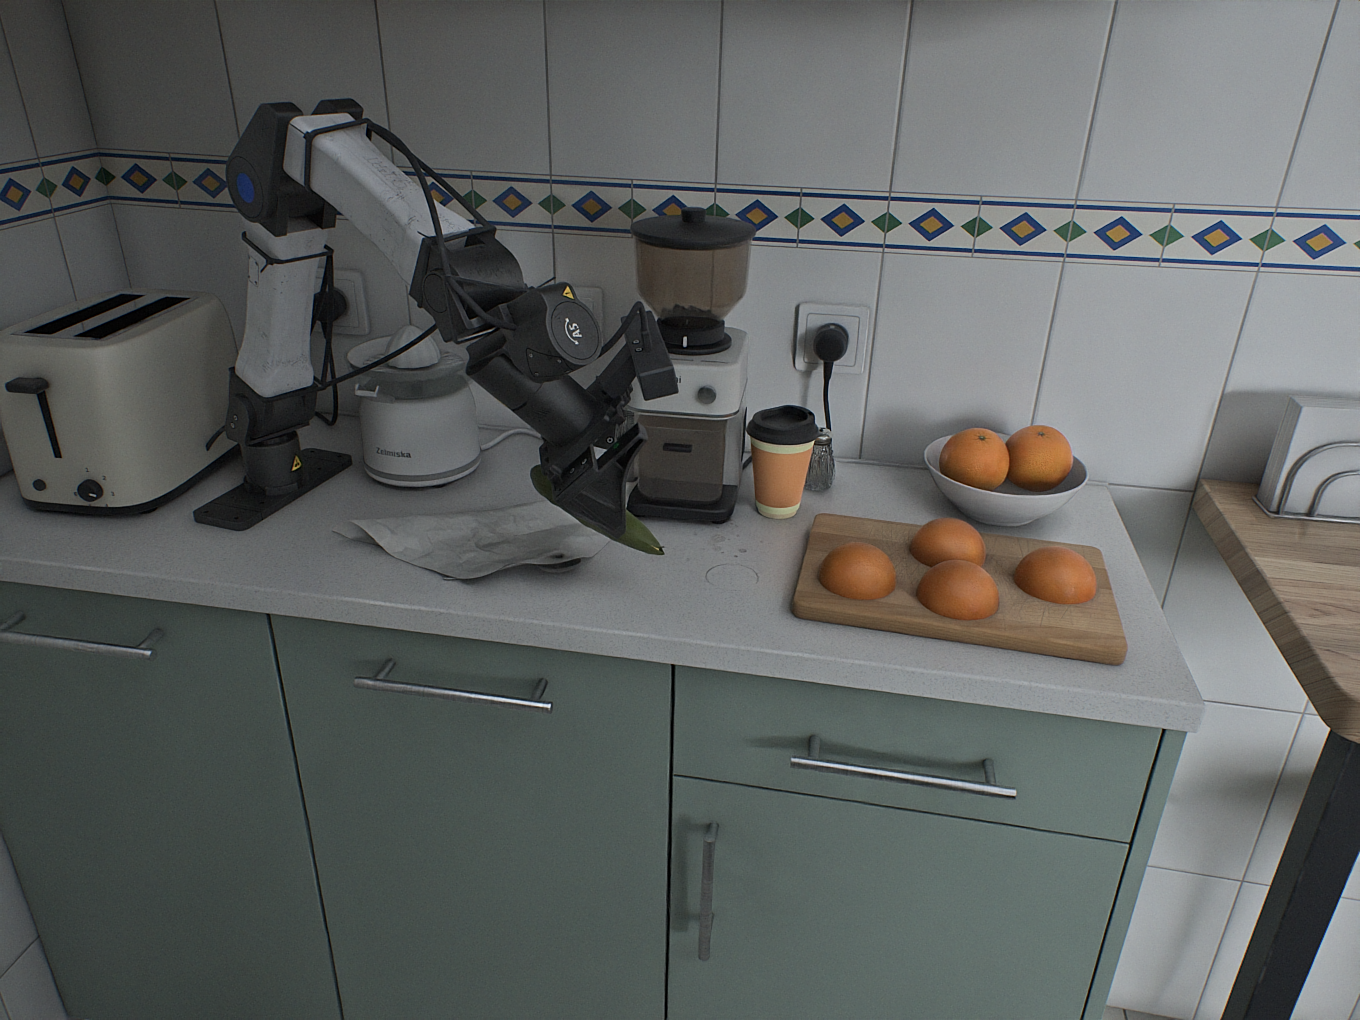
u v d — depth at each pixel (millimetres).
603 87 1159
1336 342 1133
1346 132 1045
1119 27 1041
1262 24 1018
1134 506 1259
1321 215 1081
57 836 1250
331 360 1335
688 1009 1175
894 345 1226
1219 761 1395
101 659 1103
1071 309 1169
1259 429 1190
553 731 1029
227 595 1009
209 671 1082
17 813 1244
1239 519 1127
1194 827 1450
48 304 1257
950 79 1089
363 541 1086
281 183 930
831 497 1204
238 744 1122
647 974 1162
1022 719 916
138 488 1113
